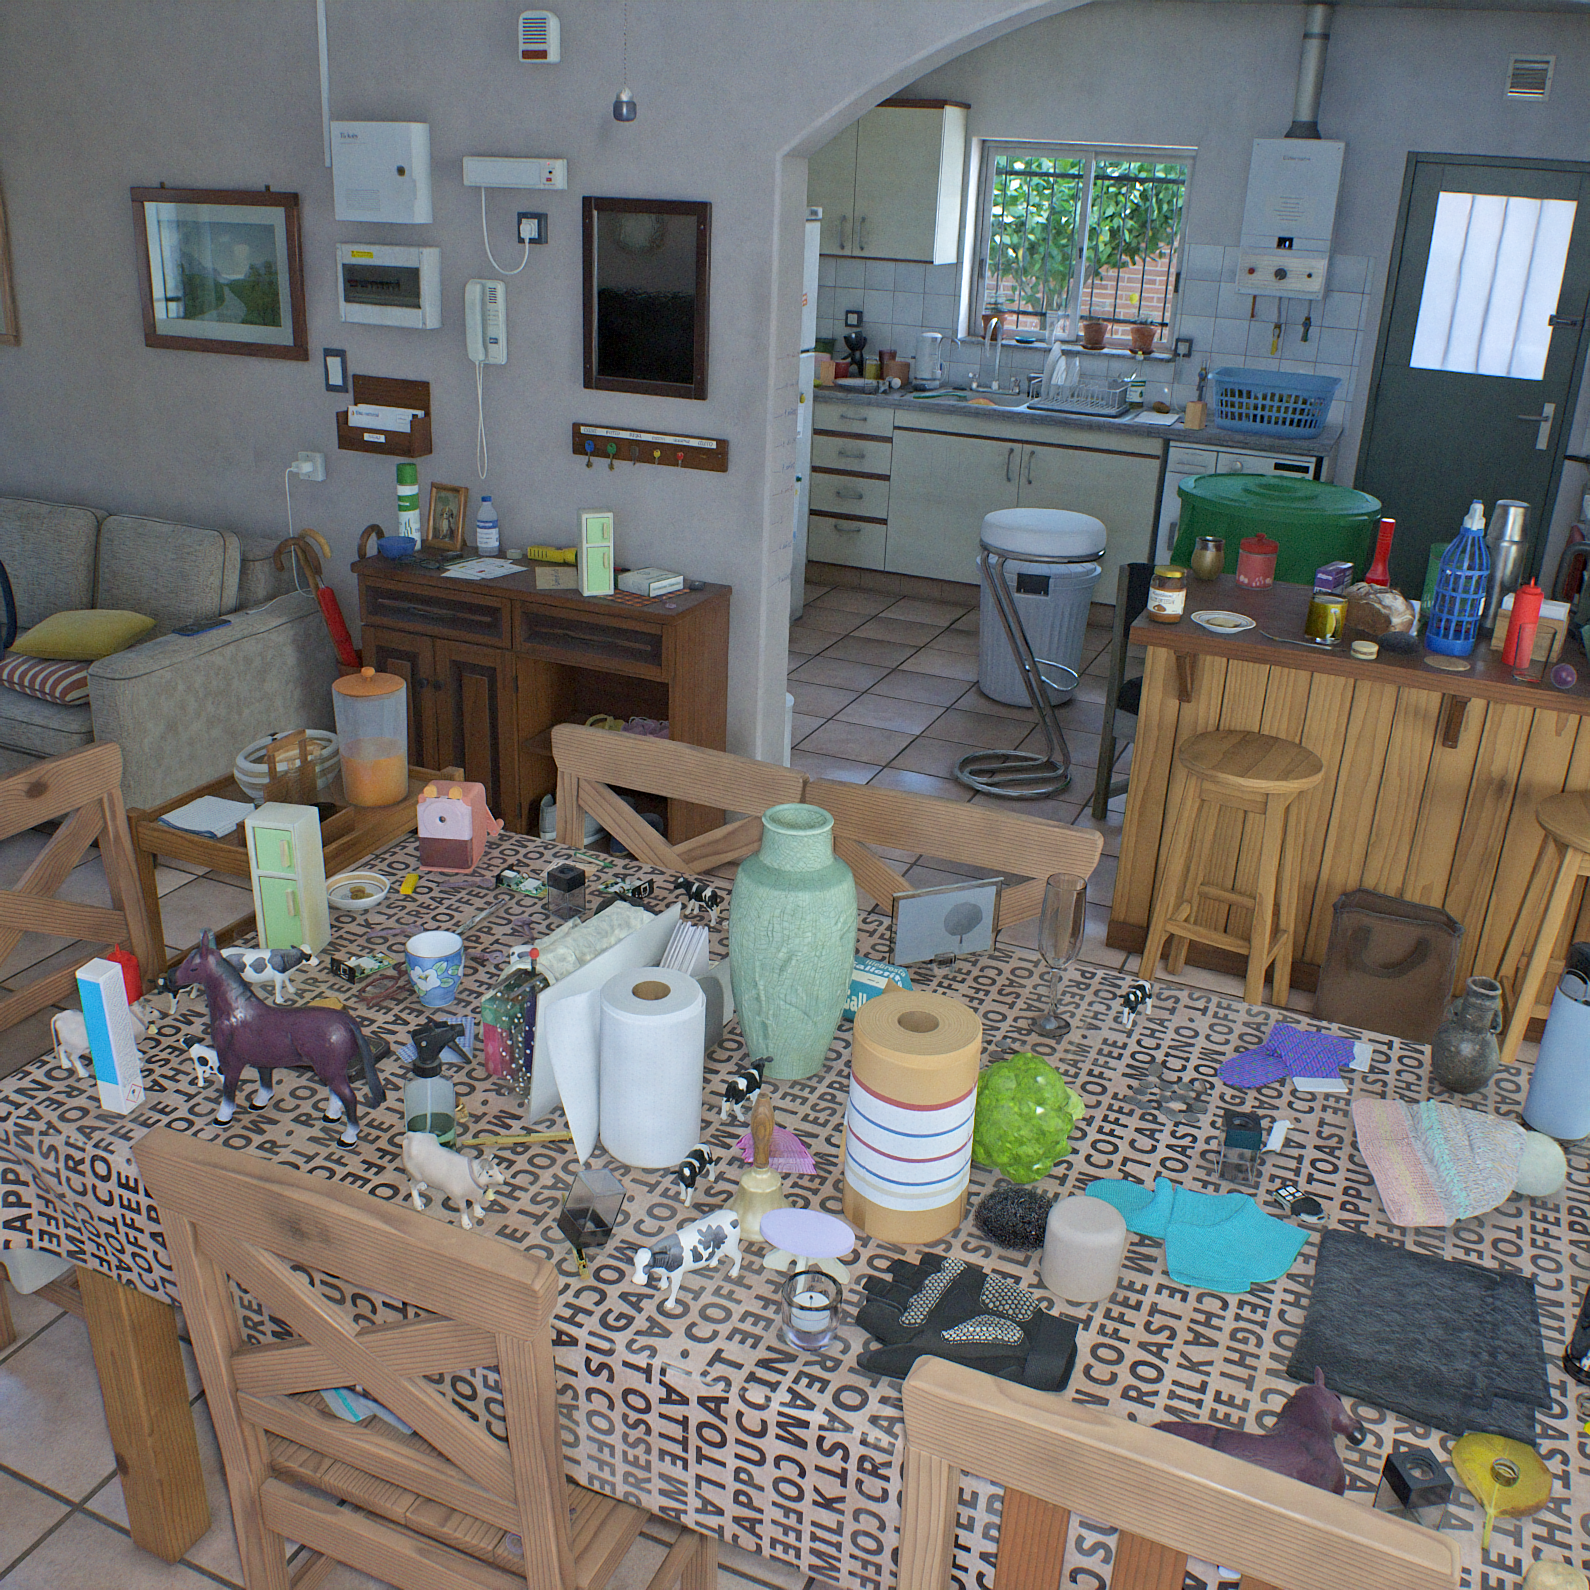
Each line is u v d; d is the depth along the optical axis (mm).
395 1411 1510
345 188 3975
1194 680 3565
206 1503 2111
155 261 4405
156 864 4094
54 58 4318
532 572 4031
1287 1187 1703
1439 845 3478
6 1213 1797
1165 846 3756
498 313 3974
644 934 1869
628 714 4252
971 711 5566
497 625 3953
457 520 4180
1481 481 6341
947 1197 1598
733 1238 1526
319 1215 1401
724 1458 1438
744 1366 1430
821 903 1773
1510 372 6170
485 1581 1592
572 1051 1694
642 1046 1649
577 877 2251
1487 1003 1861
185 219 4310
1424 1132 1736
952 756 5127
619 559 4114
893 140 6528
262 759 2824
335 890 2301
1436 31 5839
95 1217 1731
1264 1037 2027
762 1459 1417
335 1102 1752
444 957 1974
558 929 2023
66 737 3954
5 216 4596
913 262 6675
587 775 2601
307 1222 1414
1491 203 5988
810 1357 1447
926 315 7066
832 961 1804
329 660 4526
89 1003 1701
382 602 4073
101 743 2448
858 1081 1573
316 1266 1440
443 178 3938
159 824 2609
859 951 2209
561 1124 1784
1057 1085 1670
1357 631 3384
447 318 4077
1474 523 3120
